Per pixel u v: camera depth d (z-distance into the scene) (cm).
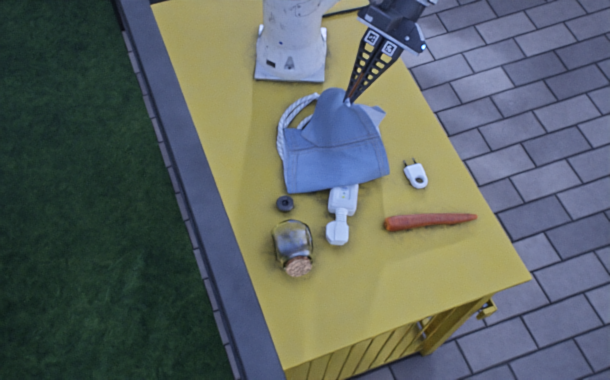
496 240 110.9
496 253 109.7
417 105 124.7
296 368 158.5
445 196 114.9
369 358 160.0
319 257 108.7
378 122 111.7
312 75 126.5
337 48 131.5
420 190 115.4
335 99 109.9
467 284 106.8
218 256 49.2
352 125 105.8
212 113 123.0
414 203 114.1
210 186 52.2
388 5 91.1
